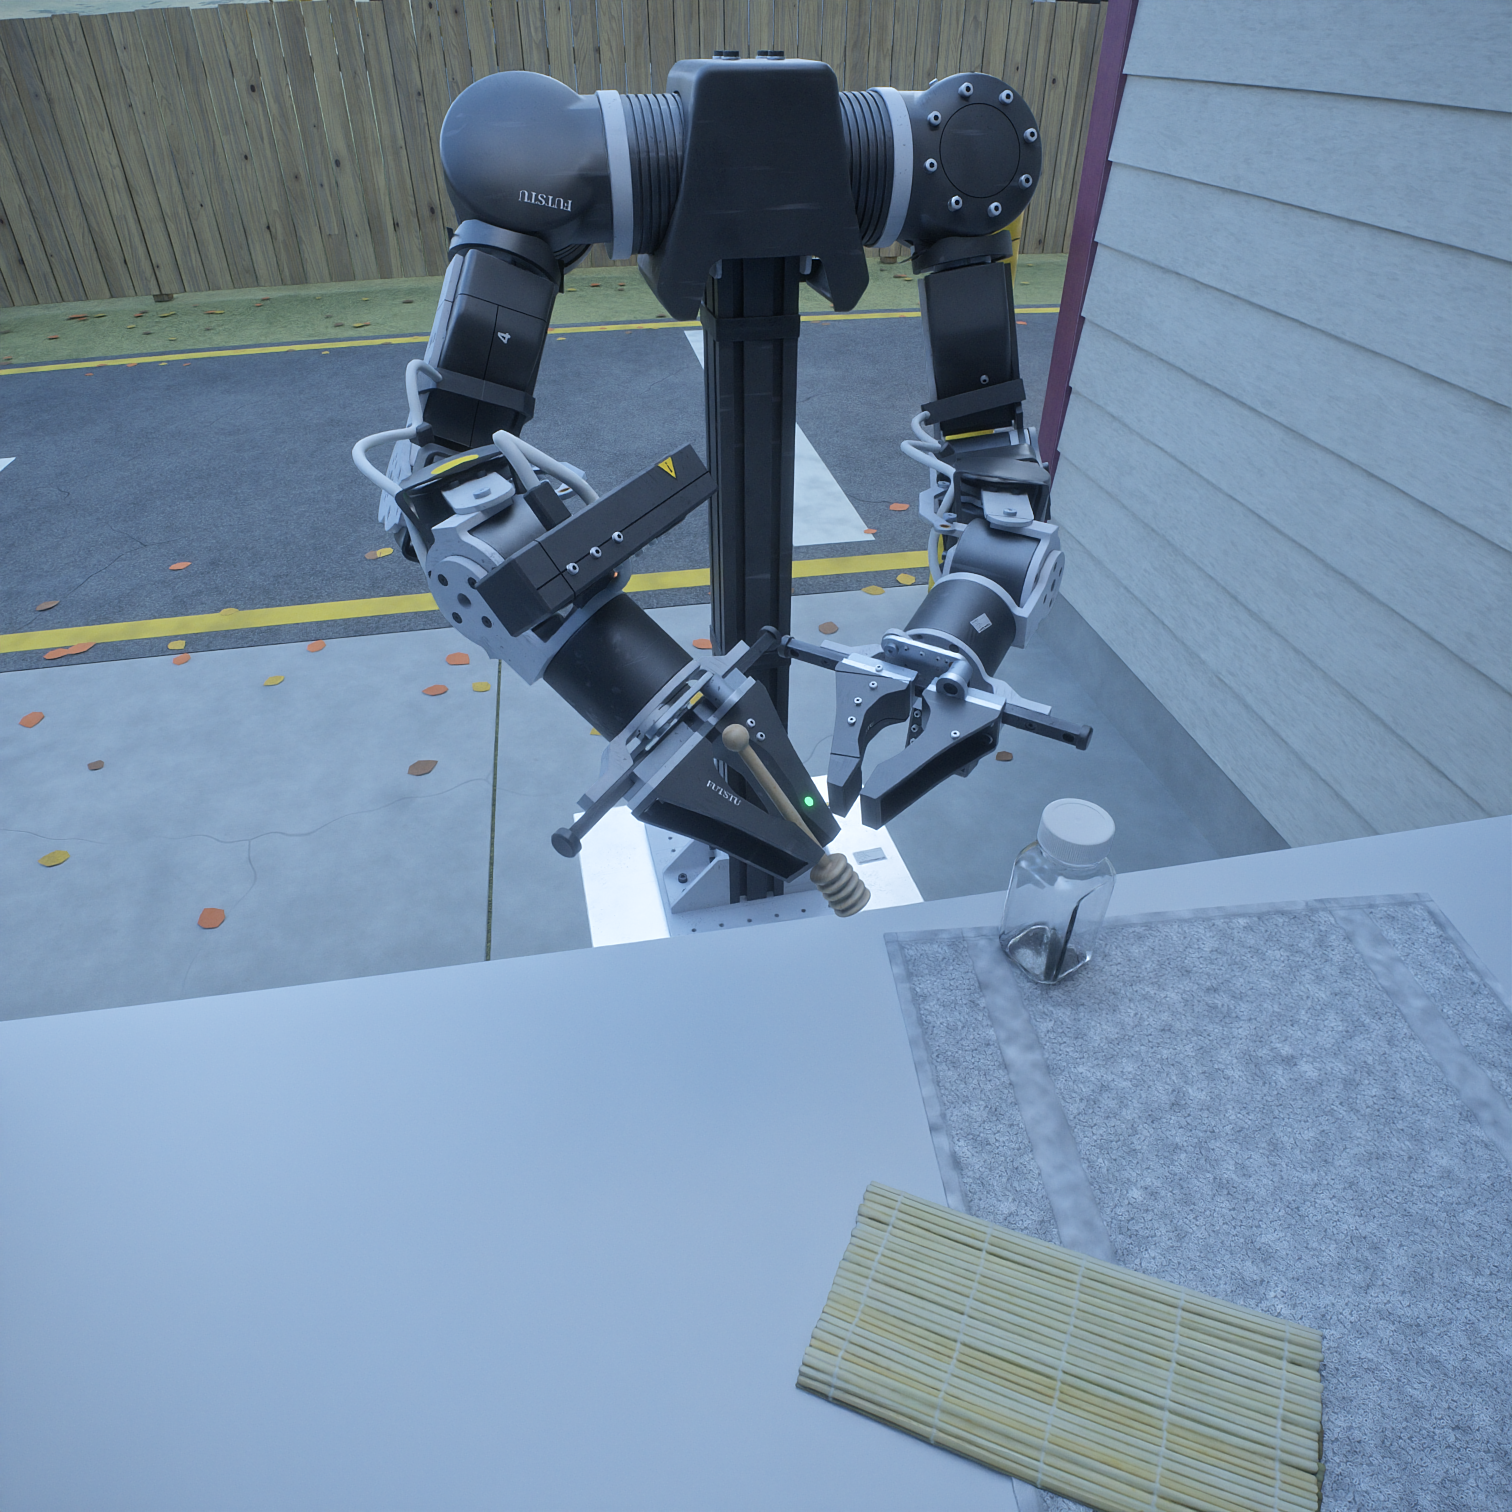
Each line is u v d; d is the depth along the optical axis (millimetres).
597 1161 569
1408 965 679
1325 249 1369
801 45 5540
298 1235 531
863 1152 574
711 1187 556
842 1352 474
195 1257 519
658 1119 592
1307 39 1335
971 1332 482
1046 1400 457
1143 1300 492
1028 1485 432
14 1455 438
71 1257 516
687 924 1027
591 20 5285
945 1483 437
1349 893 743
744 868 1036
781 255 650
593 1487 436
